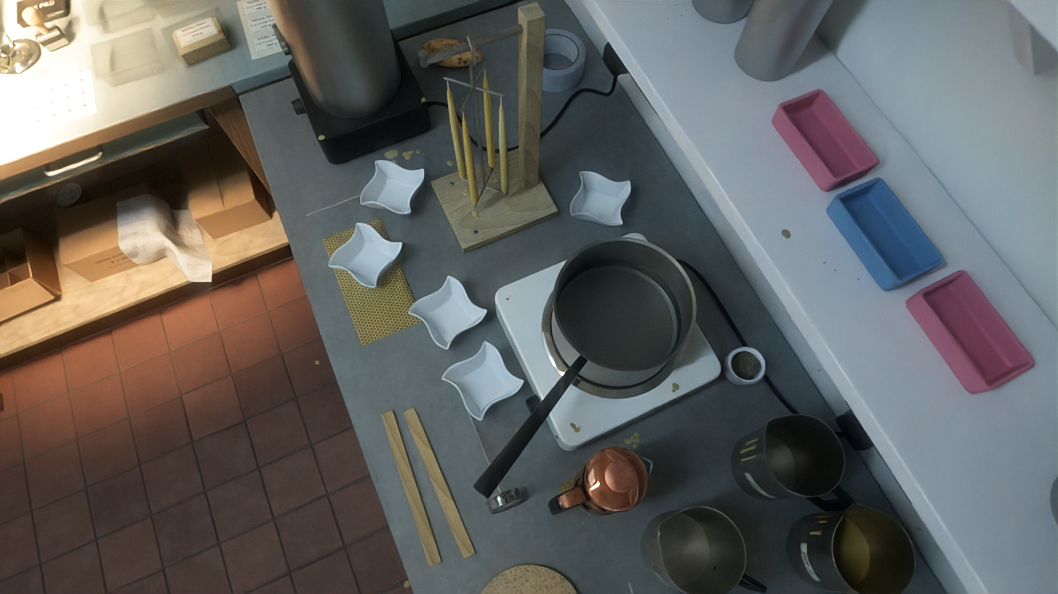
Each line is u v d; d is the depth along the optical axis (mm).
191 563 1587
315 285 930
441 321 907
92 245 1581
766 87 589
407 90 982
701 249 968
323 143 951
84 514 1625
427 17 1144
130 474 1669
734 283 946
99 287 1666
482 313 890
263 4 1146
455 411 861
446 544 794
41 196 1834
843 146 558
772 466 838
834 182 525
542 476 830
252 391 1767
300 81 985
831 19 596
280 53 1103
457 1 1160
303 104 969
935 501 444
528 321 841
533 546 795
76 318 1630
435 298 899
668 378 814
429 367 885
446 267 946
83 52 1097
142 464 1683
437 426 852
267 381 1779
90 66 1085
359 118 959
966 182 529
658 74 592
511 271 946
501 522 806
